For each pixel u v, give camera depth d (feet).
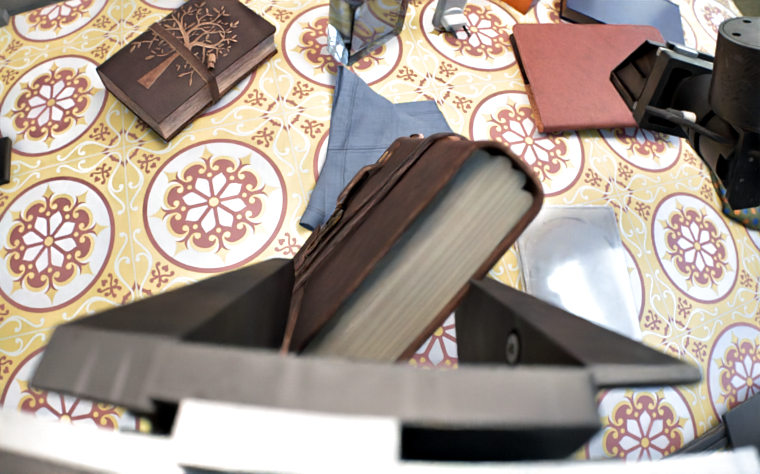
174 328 0.200
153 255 1.467
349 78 1.737
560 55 1.900
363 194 0.828
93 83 1.665
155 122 1.518
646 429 1.472
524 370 0.171
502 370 0.170
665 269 1.706
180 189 1.560
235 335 0.277
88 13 1.789
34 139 1.550
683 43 2.106
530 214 0.426
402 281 0.441
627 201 1.791
